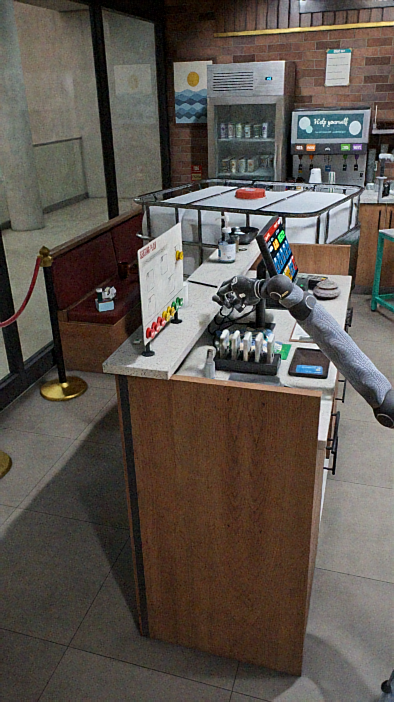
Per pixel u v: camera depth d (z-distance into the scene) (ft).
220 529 5.670
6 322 10.091
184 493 5.619
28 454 10.193
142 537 6.044
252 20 17.312
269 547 5.575
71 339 12.926
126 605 7.119
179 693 6.062
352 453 9.903
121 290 13.946
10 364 12.131
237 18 17.406
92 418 11.255
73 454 10.146
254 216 10.636
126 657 6.466
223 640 6.319
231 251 8.040
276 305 8.047
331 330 5.485
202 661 6.390
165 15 18.037
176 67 18.472
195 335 5.795
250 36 17.561
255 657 6.275
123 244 15.598
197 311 6.393
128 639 6.677
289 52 17.421
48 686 6.183
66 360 13.213
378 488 9.023
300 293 5.479
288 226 10.179
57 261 12.479
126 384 5.289
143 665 6.369
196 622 6.332
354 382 5.587
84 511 8.748
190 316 6.258
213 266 8.015
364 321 15.430
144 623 6.605
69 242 13.082
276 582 5.734
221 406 5.075
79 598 7.242
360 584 7.302
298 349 6.727
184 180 20.004
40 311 16.976
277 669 6.247
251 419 5.036
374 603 7.030
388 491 8.949
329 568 7.559
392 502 8.712
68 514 8.697
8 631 6.833
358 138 16.090
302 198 11.747
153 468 5.608
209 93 16.371
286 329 7.347
